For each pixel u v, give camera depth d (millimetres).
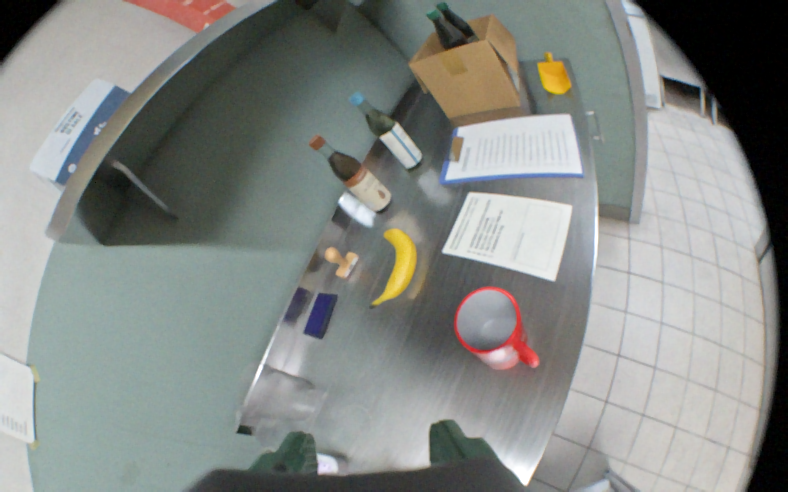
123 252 396
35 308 277
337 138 632
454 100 504
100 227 305
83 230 230
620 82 251
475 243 417
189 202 459
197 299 526
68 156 163
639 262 690
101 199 244
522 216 365
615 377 694
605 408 689
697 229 398
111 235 370
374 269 568
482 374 345
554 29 253
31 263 253
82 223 215
